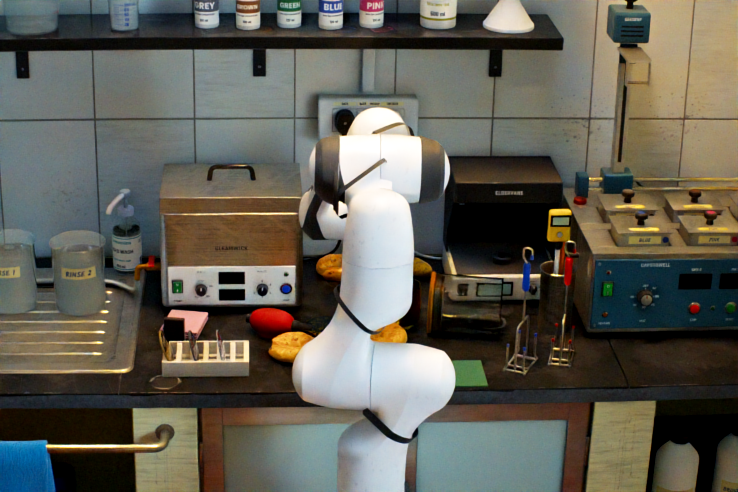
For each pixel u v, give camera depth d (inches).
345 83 124.54
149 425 109.42
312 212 110.93
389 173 96.56
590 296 115.54
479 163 123.11
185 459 110.66
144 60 122.75
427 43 116.46
